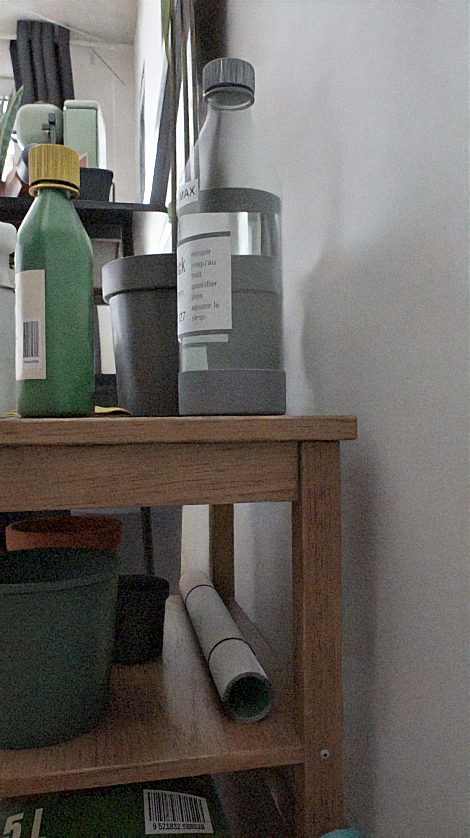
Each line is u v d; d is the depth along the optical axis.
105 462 0.465
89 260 0.506
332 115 0.589
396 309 0.466
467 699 0.381
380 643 0.500
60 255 0.478
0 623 0.479
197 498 0.478
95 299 1.640
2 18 3.522
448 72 0.394
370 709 0.520
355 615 0.549
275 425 0.472
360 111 0.526
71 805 0.571
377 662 0.506
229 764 0.478
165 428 0.457
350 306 0.552
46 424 0.442
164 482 0.473
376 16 0.494
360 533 0.536
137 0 3.380
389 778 0.487
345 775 0.576
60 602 0.486
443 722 0.408
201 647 0.663
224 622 0.651
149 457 0.471
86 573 0.597
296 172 0.698
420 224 0.430
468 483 0.377
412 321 0.443
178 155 1.727
